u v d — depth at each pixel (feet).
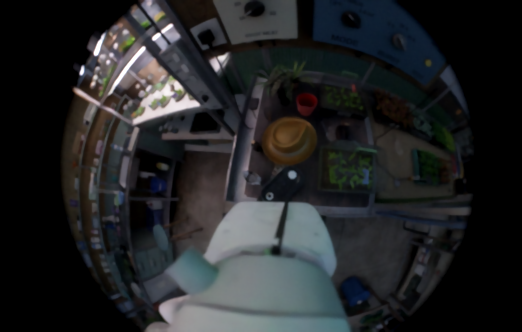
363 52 0.508
